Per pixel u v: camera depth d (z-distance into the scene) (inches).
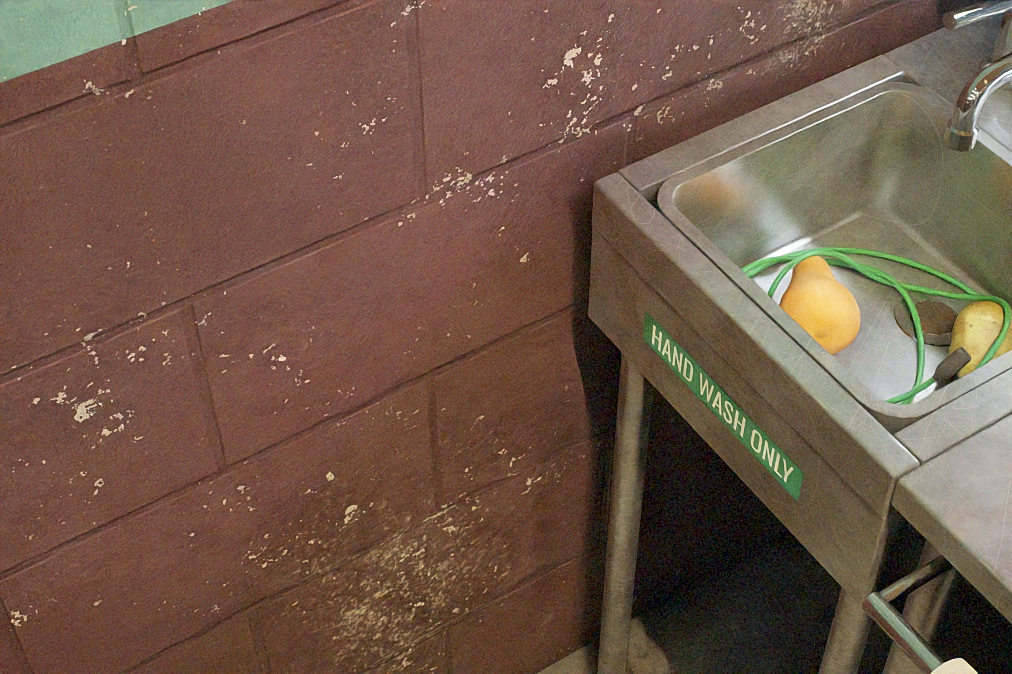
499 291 53.71
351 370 51.98
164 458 49.58
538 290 54.90
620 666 70.33
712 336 47.44
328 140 44.83
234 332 47.71
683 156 50.85
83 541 49.95
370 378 52.80
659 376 51.79
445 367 54.74
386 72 44.41
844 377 44.35
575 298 56.44
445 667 68.53
